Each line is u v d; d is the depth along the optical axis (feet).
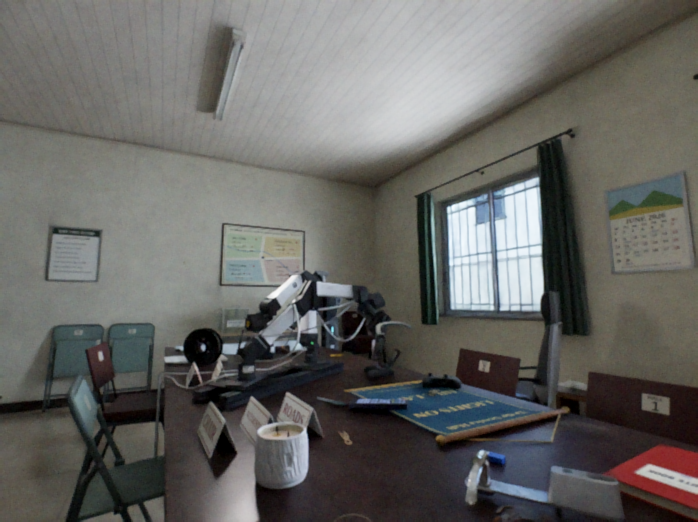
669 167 7.731
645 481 2.006
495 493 2.019
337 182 17.973
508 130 11.578
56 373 11.713
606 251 8.775
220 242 15.005
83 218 12.859
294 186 16.858
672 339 7.521
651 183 7.990
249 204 15.760
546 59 9.099
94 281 12.763
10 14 7.603
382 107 11.370
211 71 9.575
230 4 7.415
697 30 7.410
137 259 13.516
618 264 8.498
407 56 9.008
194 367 4.753
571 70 9.526
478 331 12.224
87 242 12.814
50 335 12.055
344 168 16.522
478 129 12.707
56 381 11.993
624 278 8.392
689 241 7.322
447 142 13.849
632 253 8.250
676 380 7.419
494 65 9.342
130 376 12.995
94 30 8.091
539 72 9.618
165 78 9.861
